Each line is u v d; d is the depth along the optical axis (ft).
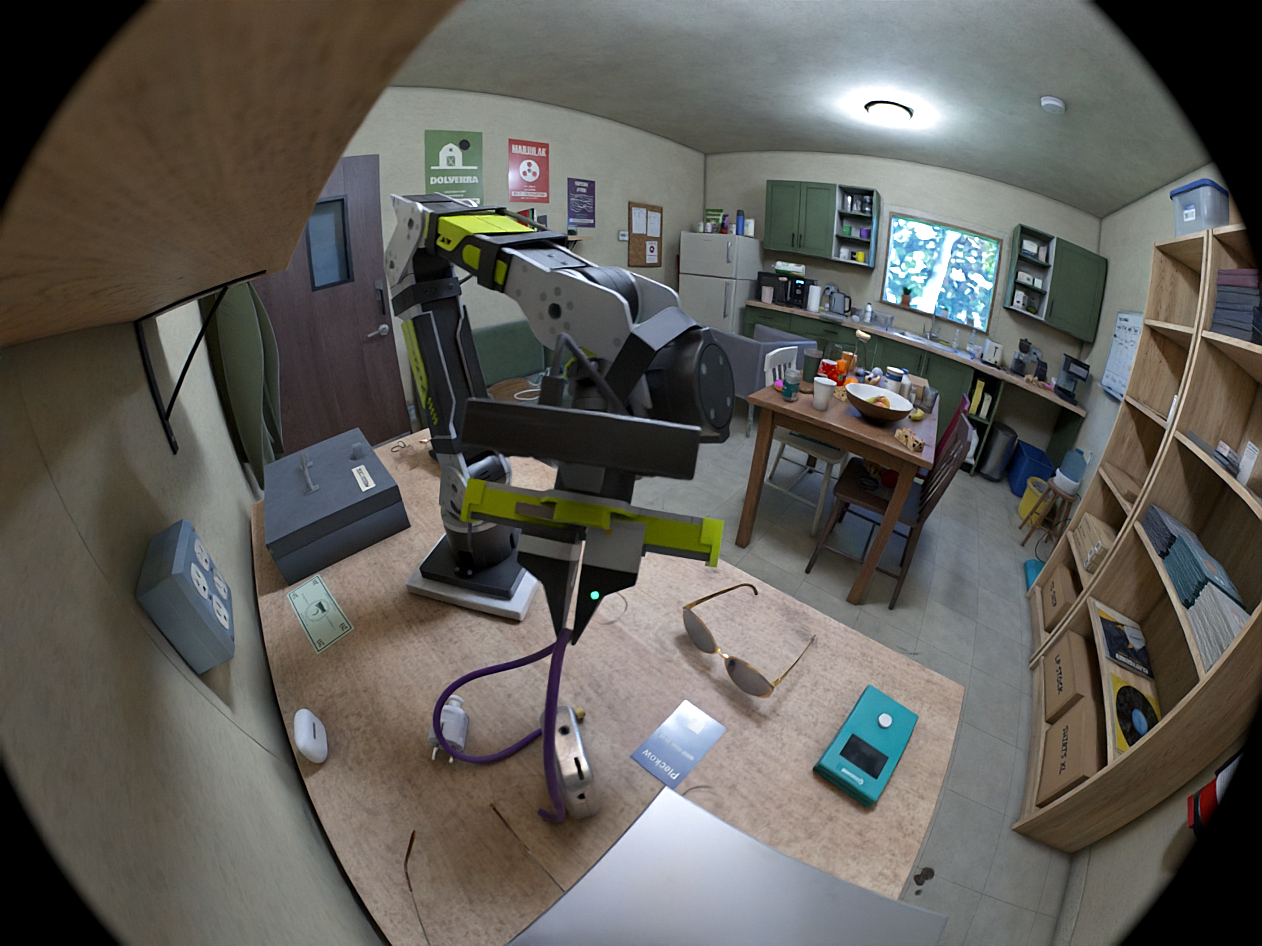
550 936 0.349
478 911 0.619
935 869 1.827
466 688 1.264
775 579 5.560
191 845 0.229
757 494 5.614
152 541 0.650
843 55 3.254
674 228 11.769
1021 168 4.049
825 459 5.661
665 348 0.869
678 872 0.452
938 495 3.889
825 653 1.376
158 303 0.672
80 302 0.211
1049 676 2.837
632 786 0.993
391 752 1.006
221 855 0.286
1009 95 2.072
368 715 1.107
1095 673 2.167
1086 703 1.859
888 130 5.579
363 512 1.799
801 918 0.346
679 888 0.427
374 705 1.146
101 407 0.468
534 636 1.487
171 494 0.919
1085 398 5.243
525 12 2.930
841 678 1.268
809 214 9.283
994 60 1.558
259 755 0.743
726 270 10.644
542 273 0.804
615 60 4.708
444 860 0.736
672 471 0.631
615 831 0.868
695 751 1.083
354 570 1.727
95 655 0.253
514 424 0.656
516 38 3.653
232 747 0.620
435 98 5.072
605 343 0.779
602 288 0.725
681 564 1.844
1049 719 2.405
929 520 6.650
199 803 0.338
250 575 1.681
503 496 0.929
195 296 0.896
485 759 1.014
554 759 0.674
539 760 1.058
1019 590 4.742
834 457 5.630
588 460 0.644
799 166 9.376
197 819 0.298
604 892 0.423
